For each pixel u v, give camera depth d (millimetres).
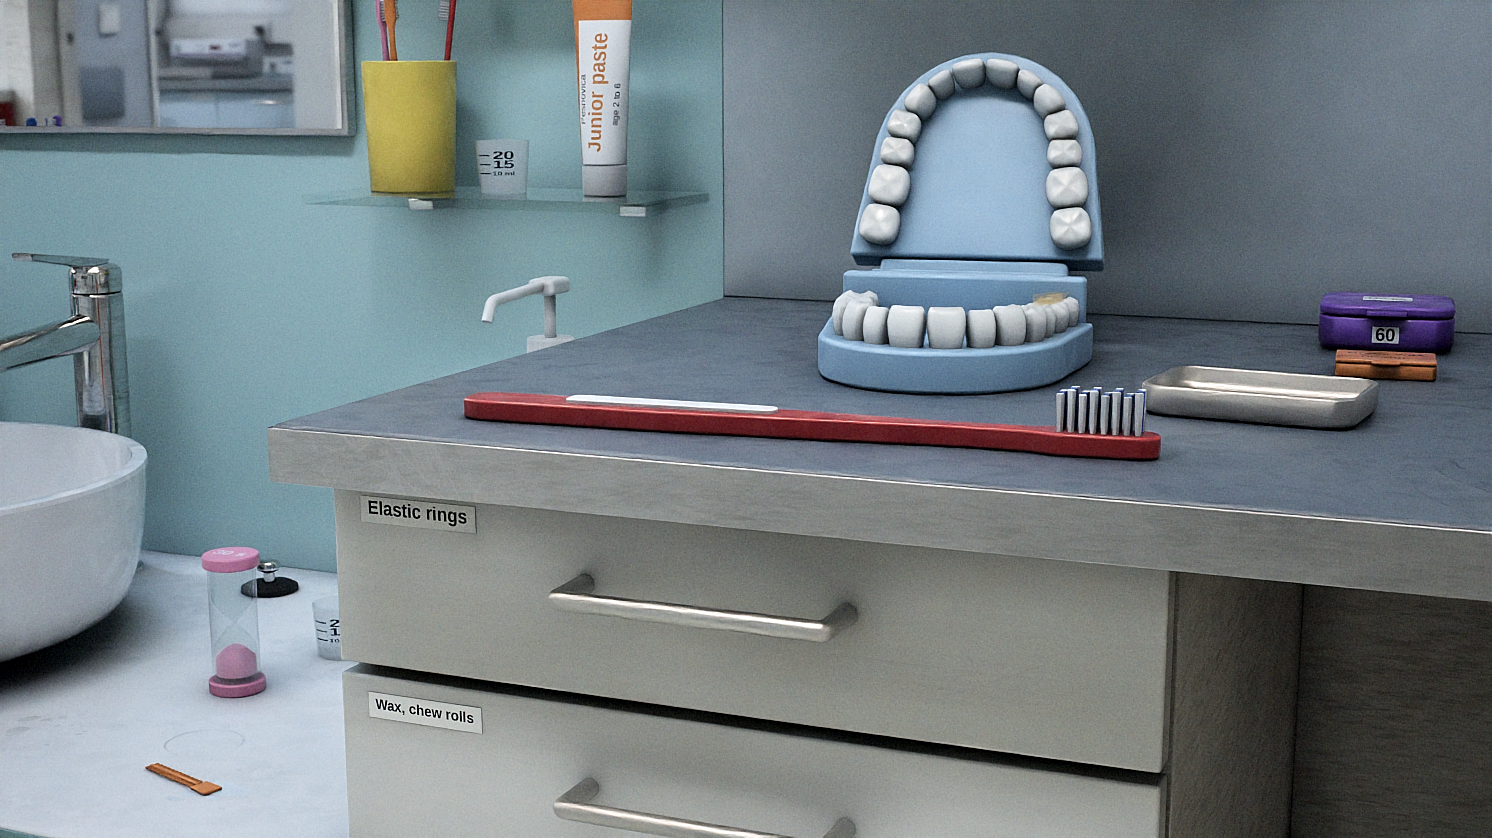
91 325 1625
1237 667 1056
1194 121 1328
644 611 914
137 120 1665
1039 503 817
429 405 1020
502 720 1000
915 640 902
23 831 1116
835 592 914
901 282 1187
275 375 1669
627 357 1183
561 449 908
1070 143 1206
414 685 1019
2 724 1293
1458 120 1260
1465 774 1307
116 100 1670
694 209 1487
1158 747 864
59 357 1603
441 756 1020
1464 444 909
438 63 1473
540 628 982
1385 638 1313
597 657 971
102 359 1637
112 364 1643
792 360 1170
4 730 1281
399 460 941
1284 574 781
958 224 1229
